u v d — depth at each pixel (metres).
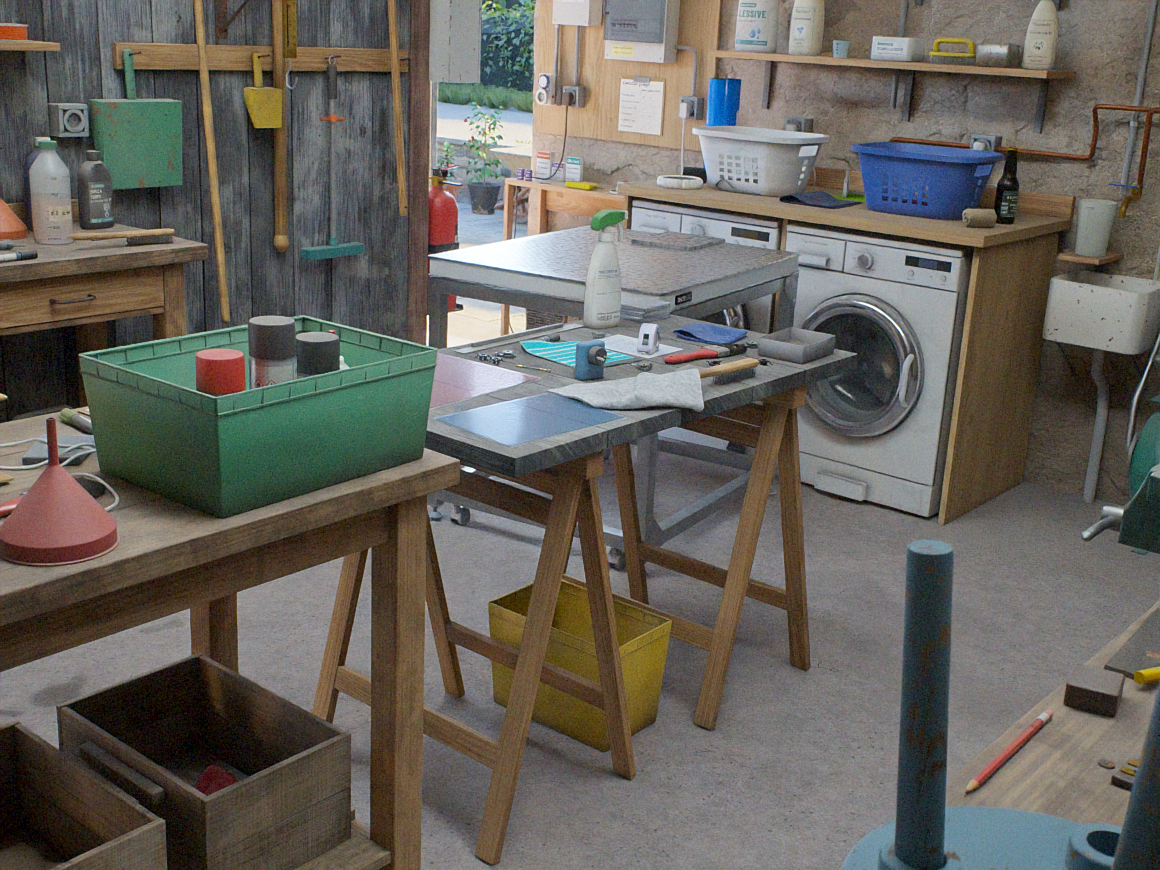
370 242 4.527
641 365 2.724
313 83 4.208
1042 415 4.593
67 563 1.599
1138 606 3.677
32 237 3.420
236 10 3.941
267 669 3.081
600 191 5.349
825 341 2.905
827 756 2.833
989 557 3.968
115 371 1.819
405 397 1.972
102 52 3.657
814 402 4.354
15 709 2.858
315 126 4.249
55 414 2.167
